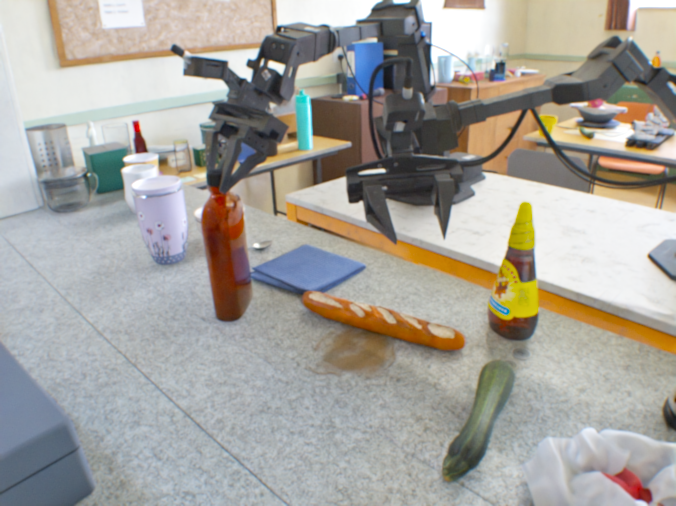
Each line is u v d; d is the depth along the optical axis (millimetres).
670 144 2448
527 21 4995
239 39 2774
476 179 1248
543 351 648
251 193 3151
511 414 546
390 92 3371
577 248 882
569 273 797
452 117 710
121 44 2333
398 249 997
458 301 774
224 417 560
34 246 1037
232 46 2745
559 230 959
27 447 402
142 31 2386
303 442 522
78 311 786
